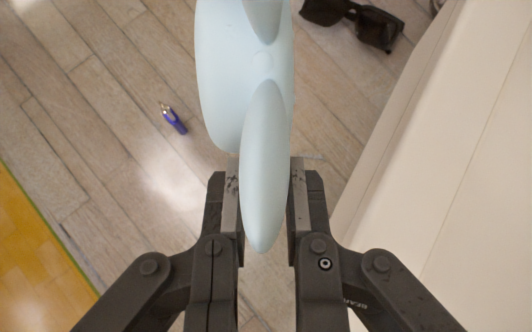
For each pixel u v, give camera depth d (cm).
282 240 50.5
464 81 26.9
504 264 25.7
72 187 52.1
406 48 55.6
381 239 24.9
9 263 119.3
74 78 55.1
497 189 26.7
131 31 56.5
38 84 55.0
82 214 51.4
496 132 27.5
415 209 25.2
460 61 27.2
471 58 27.2
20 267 119.1
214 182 14.5
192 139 53.3
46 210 51.6
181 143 53.2
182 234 50.8
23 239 120.7
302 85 54.7
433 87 26.9
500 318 25.1
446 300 25.3
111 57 55.7
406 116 29.0
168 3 57.3
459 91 26.8
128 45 56.1
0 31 56.6
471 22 27.8
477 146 27.1
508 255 25.8
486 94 26.7
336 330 9.7
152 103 54.3
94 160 52.8
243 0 13.2
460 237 26.1
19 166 52.7
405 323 10.5
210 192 14.2
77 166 52.7
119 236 50.8
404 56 55.4
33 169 52.6
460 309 25.2
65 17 57.0
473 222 26.3
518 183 26.7
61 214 51.4
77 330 10.2
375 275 11.4
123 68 55.4
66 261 119.3
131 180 52.2
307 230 12.6
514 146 27.3
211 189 14.3
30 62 55.7
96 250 50.5
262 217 9.9
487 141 27.3
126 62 55.5
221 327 9.8
